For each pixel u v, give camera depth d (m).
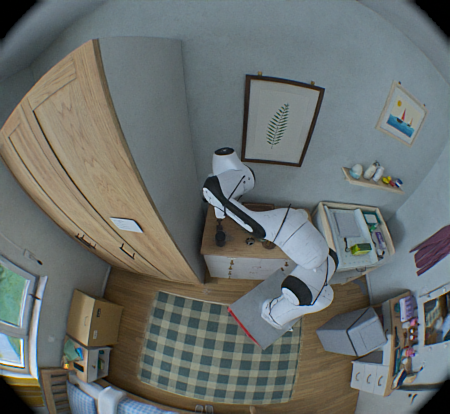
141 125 0.400
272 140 0.907
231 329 1.440
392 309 0.769
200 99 0.746
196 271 1.350
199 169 1.157
